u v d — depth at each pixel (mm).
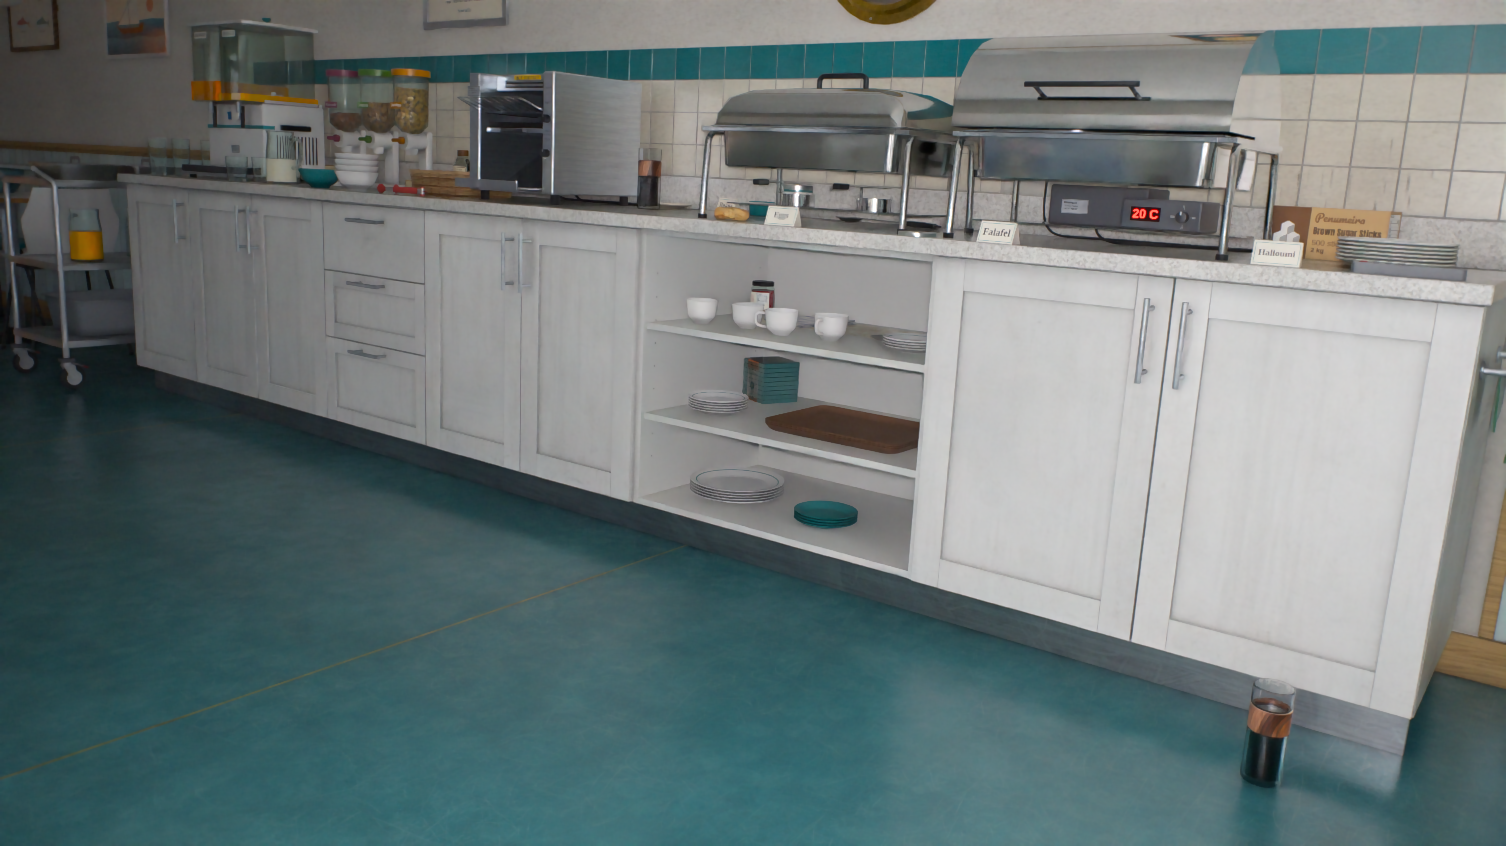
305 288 4067
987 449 2554
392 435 3859
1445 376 1998
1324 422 2132
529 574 2923
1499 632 2511
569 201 3880
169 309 4672
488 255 3462
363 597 2713
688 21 3631
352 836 1756
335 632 2505
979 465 2571
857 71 3288
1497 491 2484
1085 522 2439
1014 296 2468
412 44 4447
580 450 3335
